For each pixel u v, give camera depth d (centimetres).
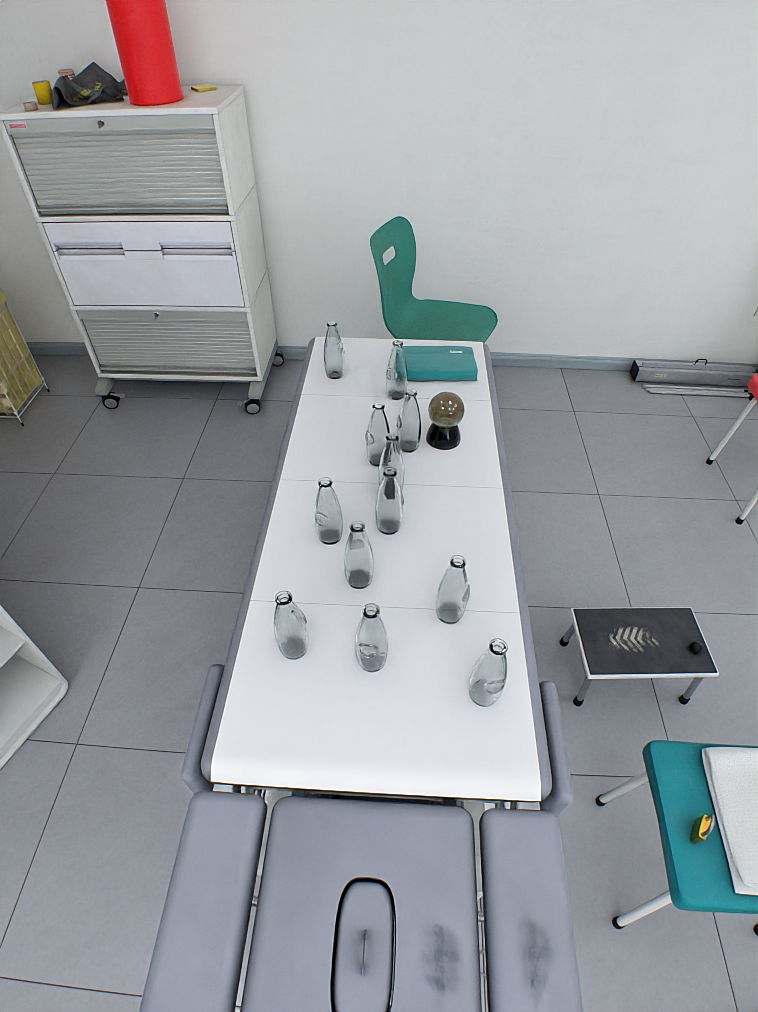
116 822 154.9
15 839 151.1
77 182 214.3
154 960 80.0
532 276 274.8
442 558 131.2
